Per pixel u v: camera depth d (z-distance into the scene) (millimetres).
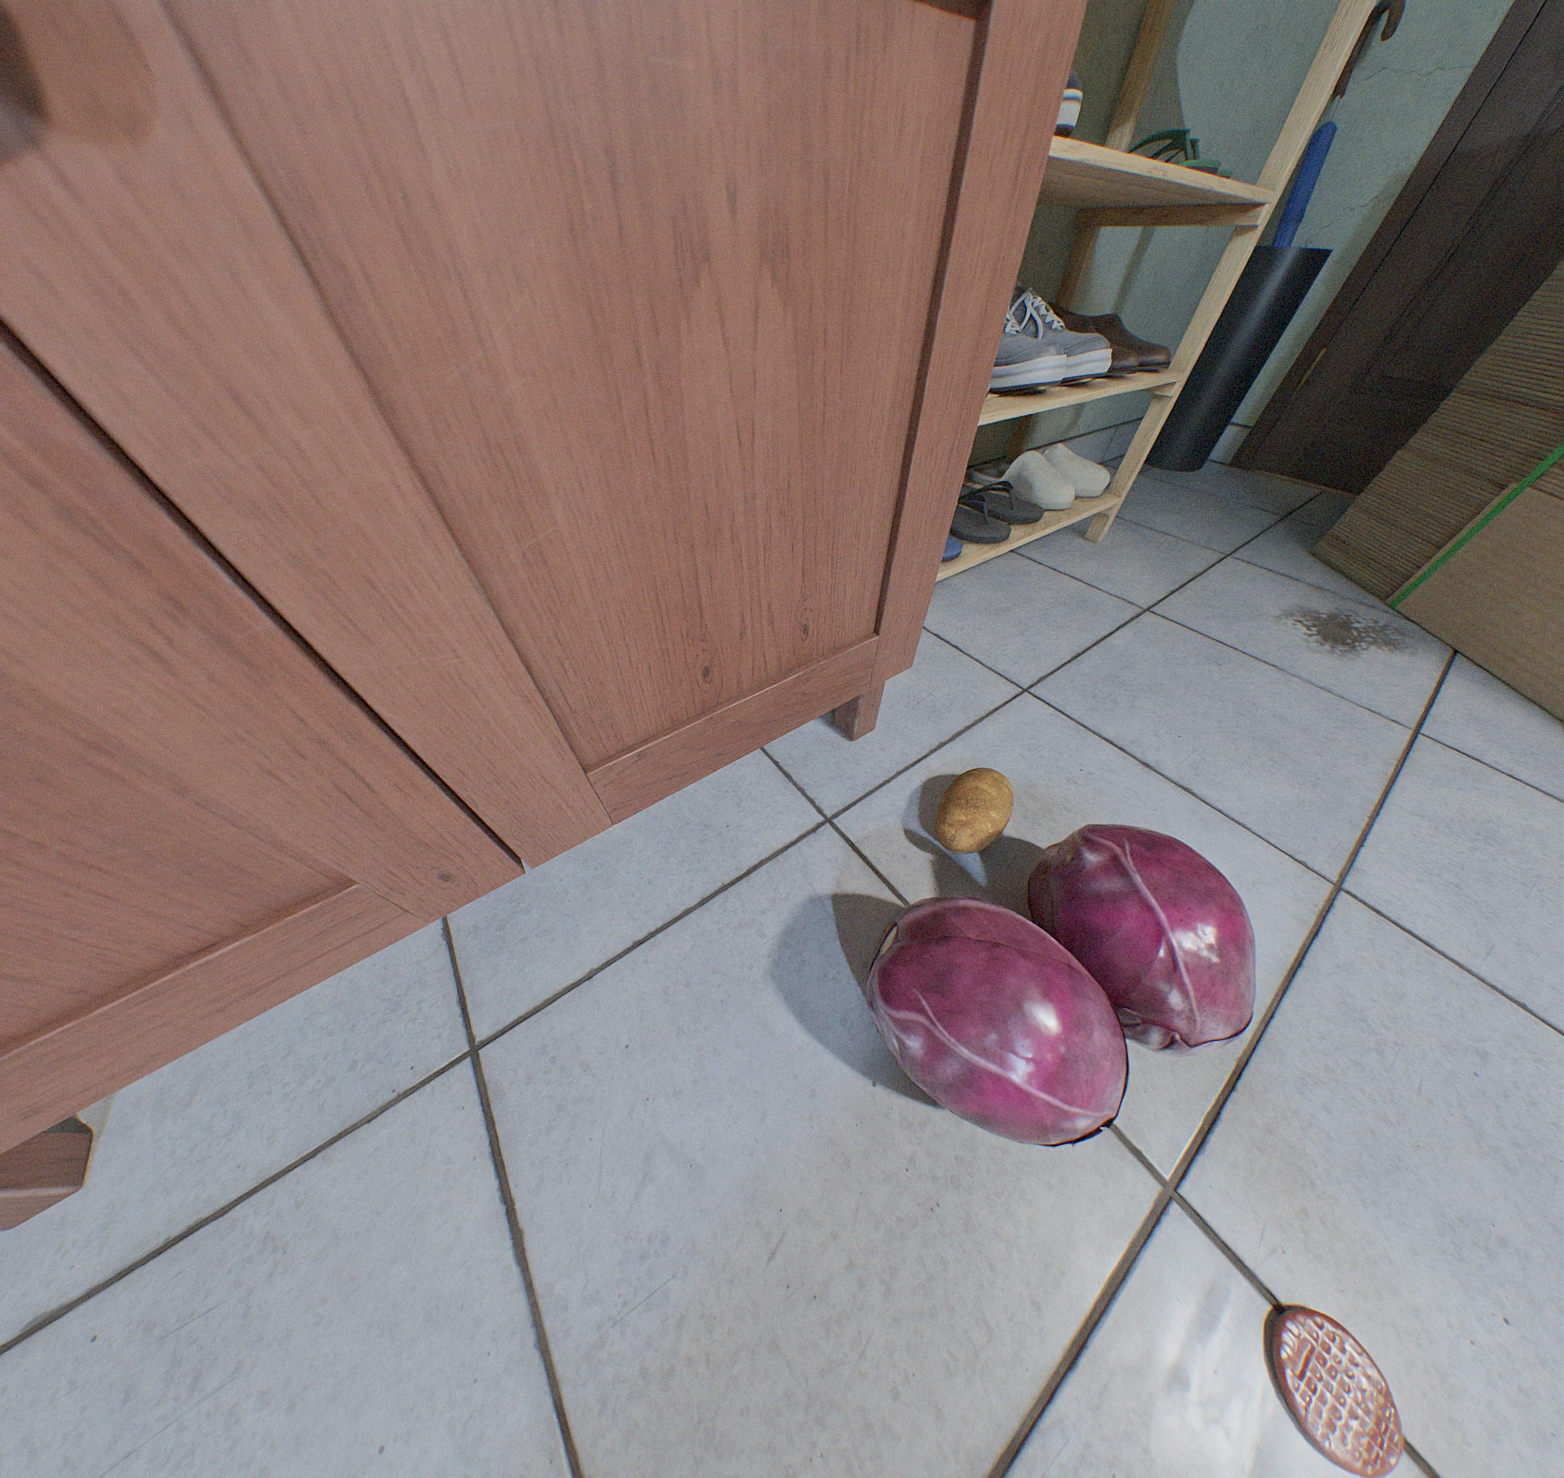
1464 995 384
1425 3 808
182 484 136
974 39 186
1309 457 1232
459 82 124
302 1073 358
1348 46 500
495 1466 236
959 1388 253
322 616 177
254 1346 263
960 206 221
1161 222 687
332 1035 376
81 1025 216
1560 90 745
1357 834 496
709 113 157
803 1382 256
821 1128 335
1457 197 882
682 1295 279
